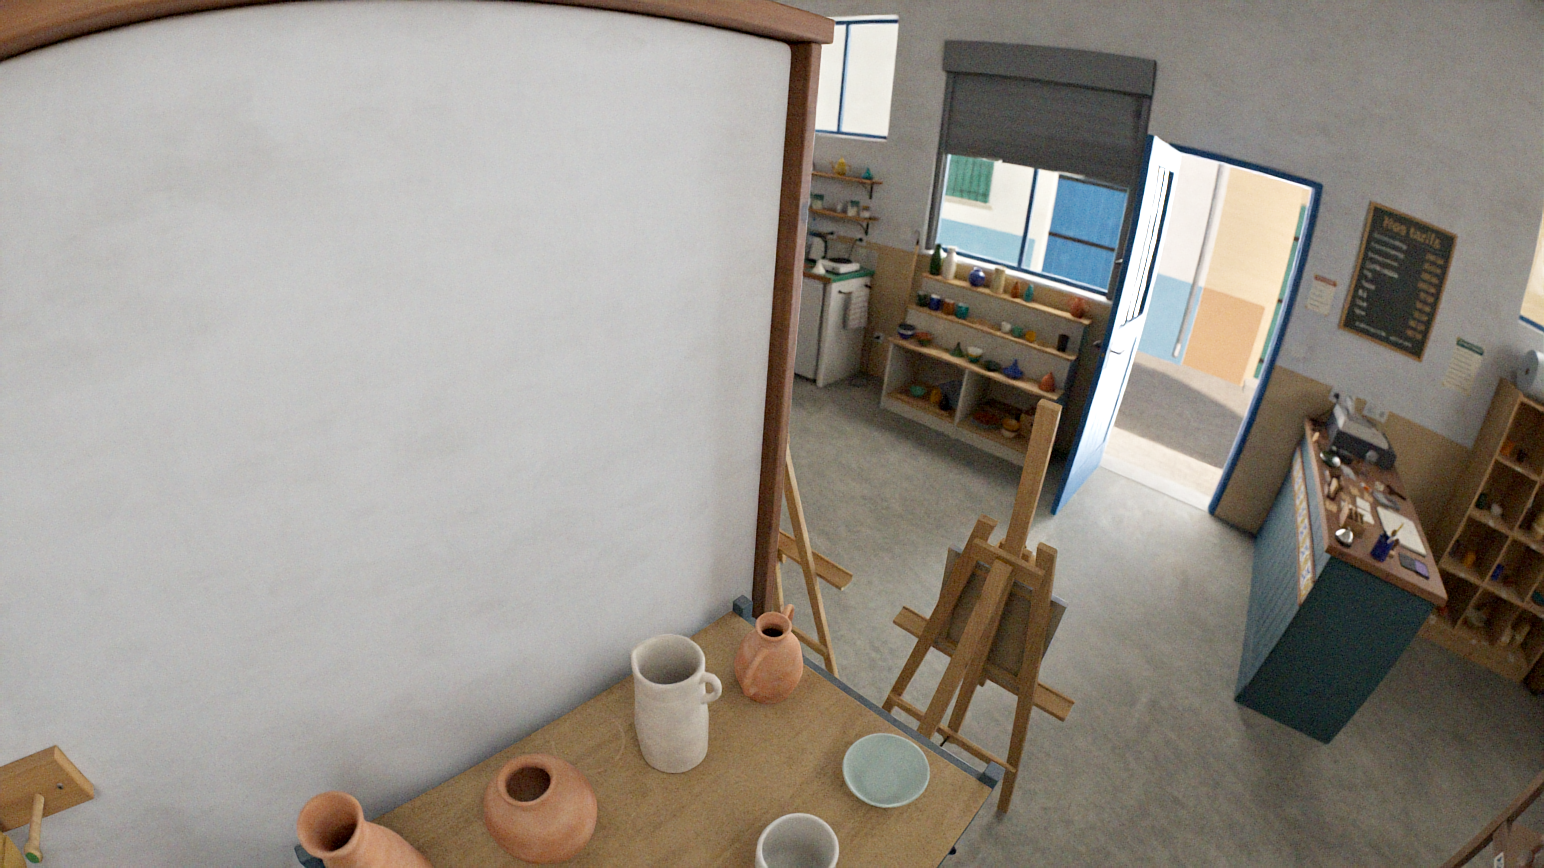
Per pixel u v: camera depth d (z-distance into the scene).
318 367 0.405
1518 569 1.730
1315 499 2.113
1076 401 3.903
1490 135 1.512
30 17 0.116
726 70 0.607
